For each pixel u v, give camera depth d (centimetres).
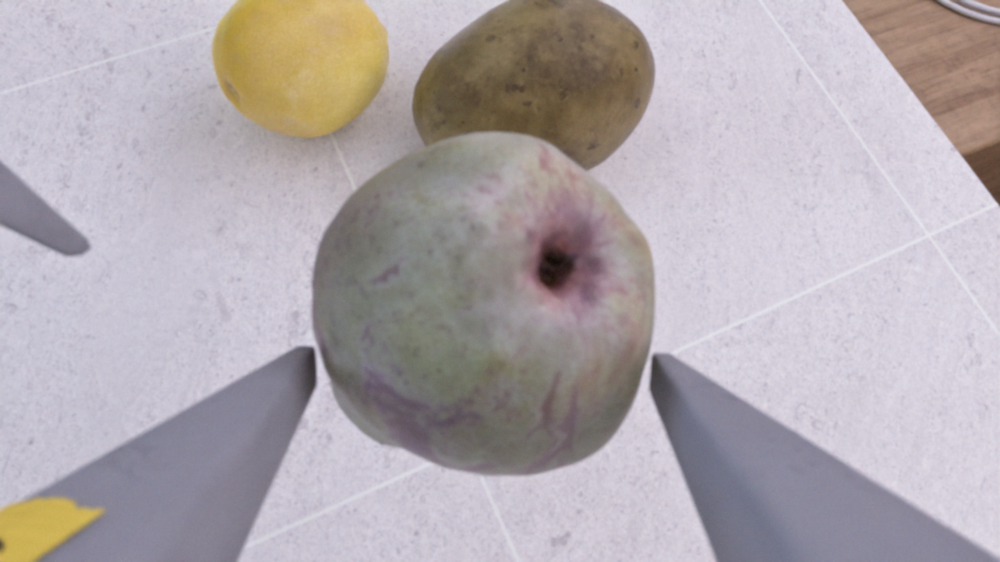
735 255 31.3
